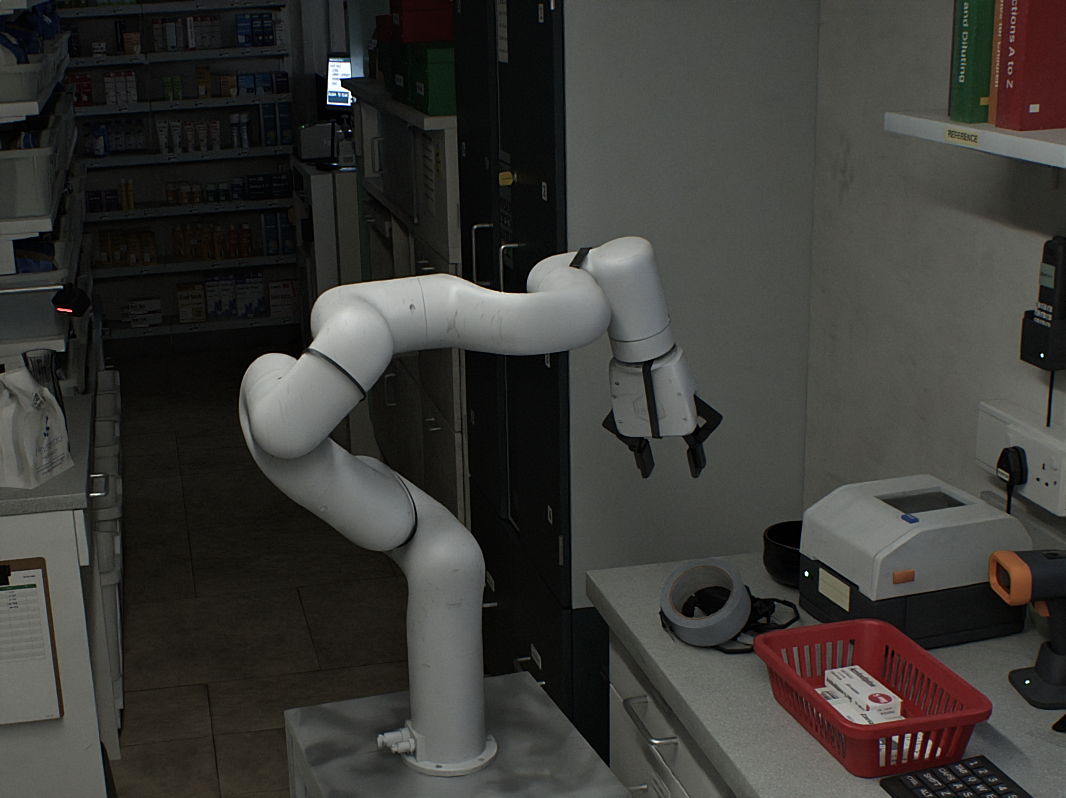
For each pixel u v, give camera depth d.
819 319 2.996
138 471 6.016
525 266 3.185
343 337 1.718
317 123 6.815
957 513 2.015
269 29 7.387
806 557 2.141
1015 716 1.849
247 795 3.629
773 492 3.146
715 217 2.952
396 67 4.291
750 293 3.009
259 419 1.744
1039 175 2.209
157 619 4.639
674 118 2.882
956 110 2.028
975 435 2.457
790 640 1.930
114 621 3.878
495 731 2.098
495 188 3.424
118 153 7.613
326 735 2.111
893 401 2.724
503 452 3.614
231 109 7.708
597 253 1.834
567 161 2.875
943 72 2.443
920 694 1.847
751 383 3.066
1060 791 1.682
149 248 7.607
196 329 7.744
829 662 2.013
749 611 2.067
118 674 3.934
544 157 2.953
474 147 3.555
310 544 5.172
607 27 2.812
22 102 3.391
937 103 2.472
